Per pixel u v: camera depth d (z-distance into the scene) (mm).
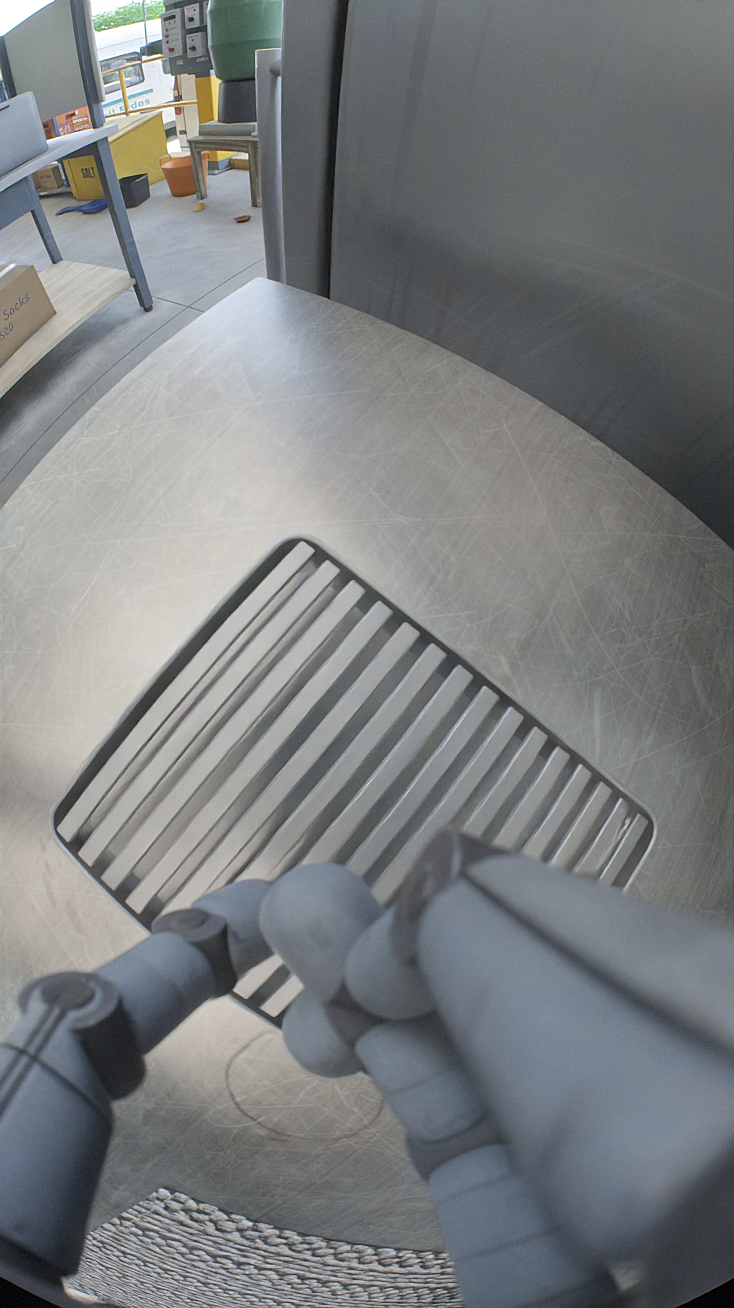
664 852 154
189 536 172
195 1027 120
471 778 141
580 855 150
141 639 160
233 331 207
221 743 136
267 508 179
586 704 169
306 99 136
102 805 139
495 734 145
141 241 1547
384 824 134
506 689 148
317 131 160
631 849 137
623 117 83
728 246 113
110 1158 82
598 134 100
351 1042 52
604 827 139
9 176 454
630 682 173
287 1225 78
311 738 140
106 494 174
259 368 200
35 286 953
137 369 195
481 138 133
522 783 156
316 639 148
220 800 132
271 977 129
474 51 78
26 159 475
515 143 128
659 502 202
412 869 53
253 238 1563
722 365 175
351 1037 53
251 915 81
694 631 184
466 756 157
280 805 147
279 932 59
